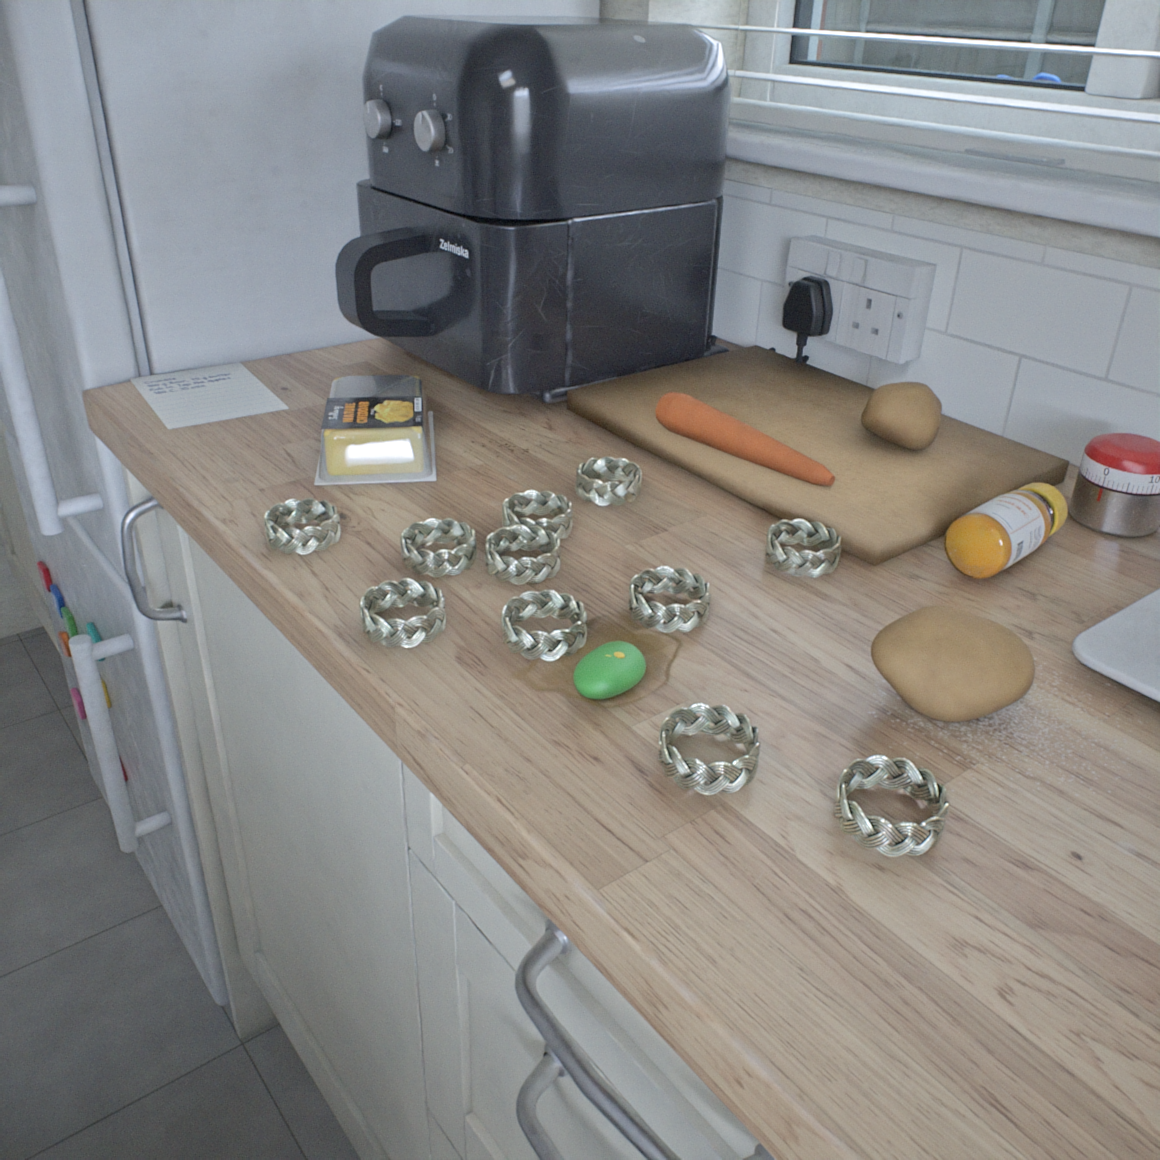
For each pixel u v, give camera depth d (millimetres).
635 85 863
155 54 914
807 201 1020
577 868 465
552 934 569
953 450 849
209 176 981
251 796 1093
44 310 1043
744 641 629
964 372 936
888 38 940
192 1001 1473
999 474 812
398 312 973
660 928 436
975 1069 383
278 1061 1395
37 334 1105
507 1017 673
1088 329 836
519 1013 655
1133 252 800
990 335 906
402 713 563
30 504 1487
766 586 688
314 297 1091
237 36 948
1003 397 912
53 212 918
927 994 411
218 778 1158
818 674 601
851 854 476
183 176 967
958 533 698
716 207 971
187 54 929
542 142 834
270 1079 1372
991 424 929
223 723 1101
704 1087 514
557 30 833
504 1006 672
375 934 852
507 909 636
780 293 1079
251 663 950
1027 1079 380
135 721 1294
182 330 1022
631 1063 552
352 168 1061
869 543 713
